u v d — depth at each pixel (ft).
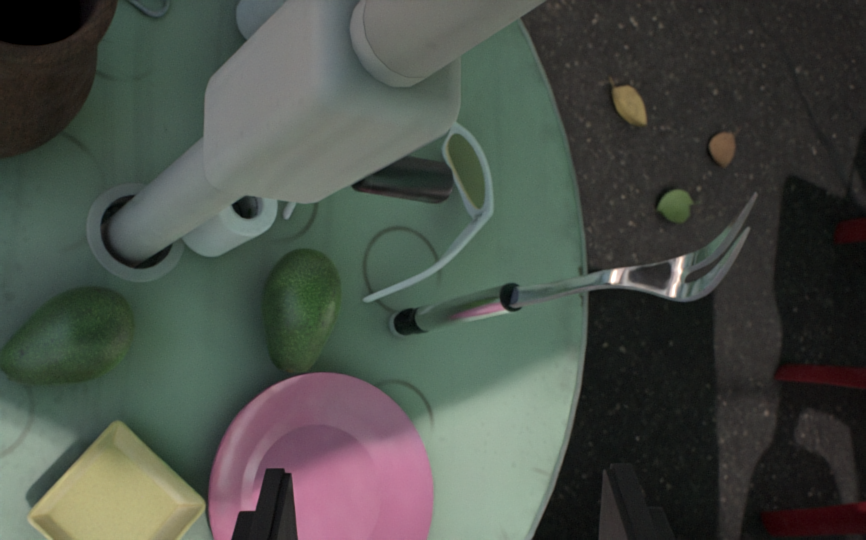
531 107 2.817
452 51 1.142
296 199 1.625
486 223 2.715
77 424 2.177
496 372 2.692
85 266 2.212
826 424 6.894
